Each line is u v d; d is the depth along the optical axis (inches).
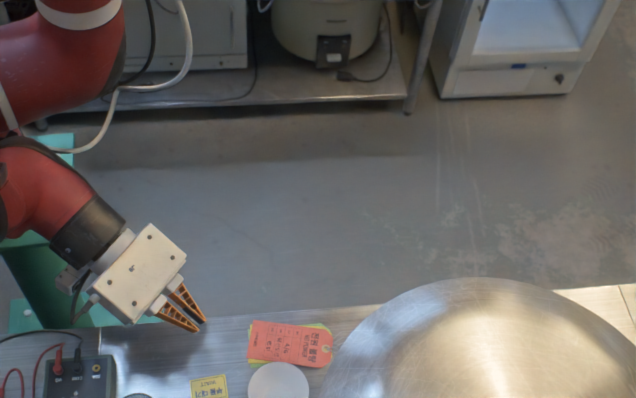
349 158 92.51
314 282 81.63
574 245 87.31
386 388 26.46
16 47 36.44
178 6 30.49
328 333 41.32
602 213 90.47
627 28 111.80
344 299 80.67
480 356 27.37
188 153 90.99
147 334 40.65
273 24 95.17
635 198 92.27
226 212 86.25
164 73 92.81
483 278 30.62
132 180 87.92
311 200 88.22
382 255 84.41
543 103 100.93
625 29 111.62
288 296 80.35
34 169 32.81
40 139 51.94
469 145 95.35
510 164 93.98
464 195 90.46
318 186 89.54
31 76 36.65
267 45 97.28
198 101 90.21
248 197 87.76
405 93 94.02
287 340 40.92
